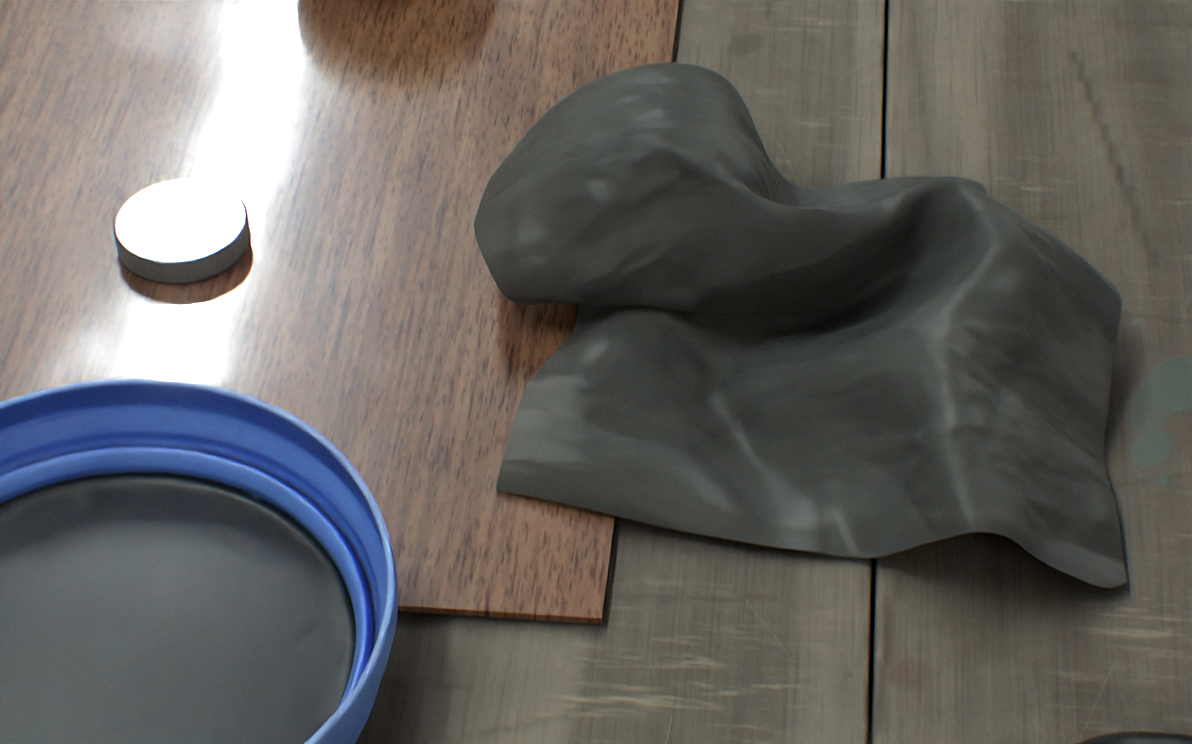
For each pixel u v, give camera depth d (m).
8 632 0.804
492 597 0.821
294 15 1.055
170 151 0.990
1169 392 0.892
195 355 0.905
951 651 0.808
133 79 1.024
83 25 1.051
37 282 0.935
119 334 0.914
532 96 1.013
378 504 0.851
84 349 0.908
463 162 0.983
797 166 0.986
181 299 0.927
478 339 0.910
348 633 0.805
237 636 0.802
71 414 0.847
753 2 1.065
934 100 1.015
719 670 0.803
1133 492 0.857
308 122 1.002
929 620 0.817
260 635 0.803
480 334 0.912
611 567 0.835
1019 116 1.007
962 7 1.061
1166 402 0.889
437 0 1.061
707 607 0.822
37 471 0.844
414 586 0.825
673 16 1.051
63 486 0.850
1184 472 0.864
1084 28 1.049
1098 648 0.808
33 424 0.844
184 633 0.802
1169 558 0.836
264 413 0.833
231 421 0.844
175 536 0.833
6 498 0.843
